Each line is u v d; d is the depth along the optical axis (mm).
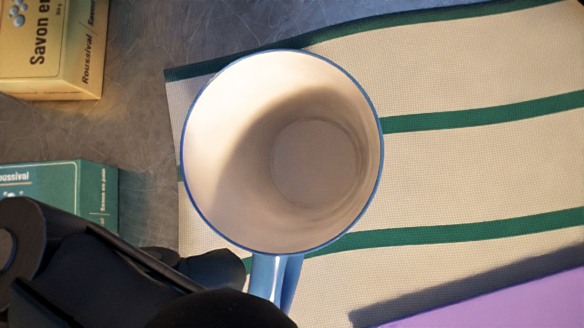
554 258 289
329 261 311
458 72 313
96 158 348
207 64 342
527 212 295
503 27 311
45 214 78
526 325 278
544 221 293
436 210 304
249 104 258
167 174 338
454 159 306
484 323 282
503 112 305
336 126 313
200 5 350
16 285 73
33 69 314
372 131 217
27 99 359
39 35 317
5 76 317
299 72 234
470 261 297
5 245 77
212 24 347
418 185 308
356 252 309
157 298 69
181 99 342
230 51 342
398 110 316
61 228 80
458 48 315
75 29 323
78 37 326
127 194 341
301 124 317
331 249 312
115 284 73
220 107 237
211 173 241
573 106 298
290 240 228
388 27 324
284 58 219
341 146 312
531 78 305
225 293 67
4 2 325
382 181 312
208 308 62
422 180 308
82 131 353
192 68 344
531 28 308
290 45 334
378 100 319
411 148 312
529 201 296
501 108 306
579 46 302
